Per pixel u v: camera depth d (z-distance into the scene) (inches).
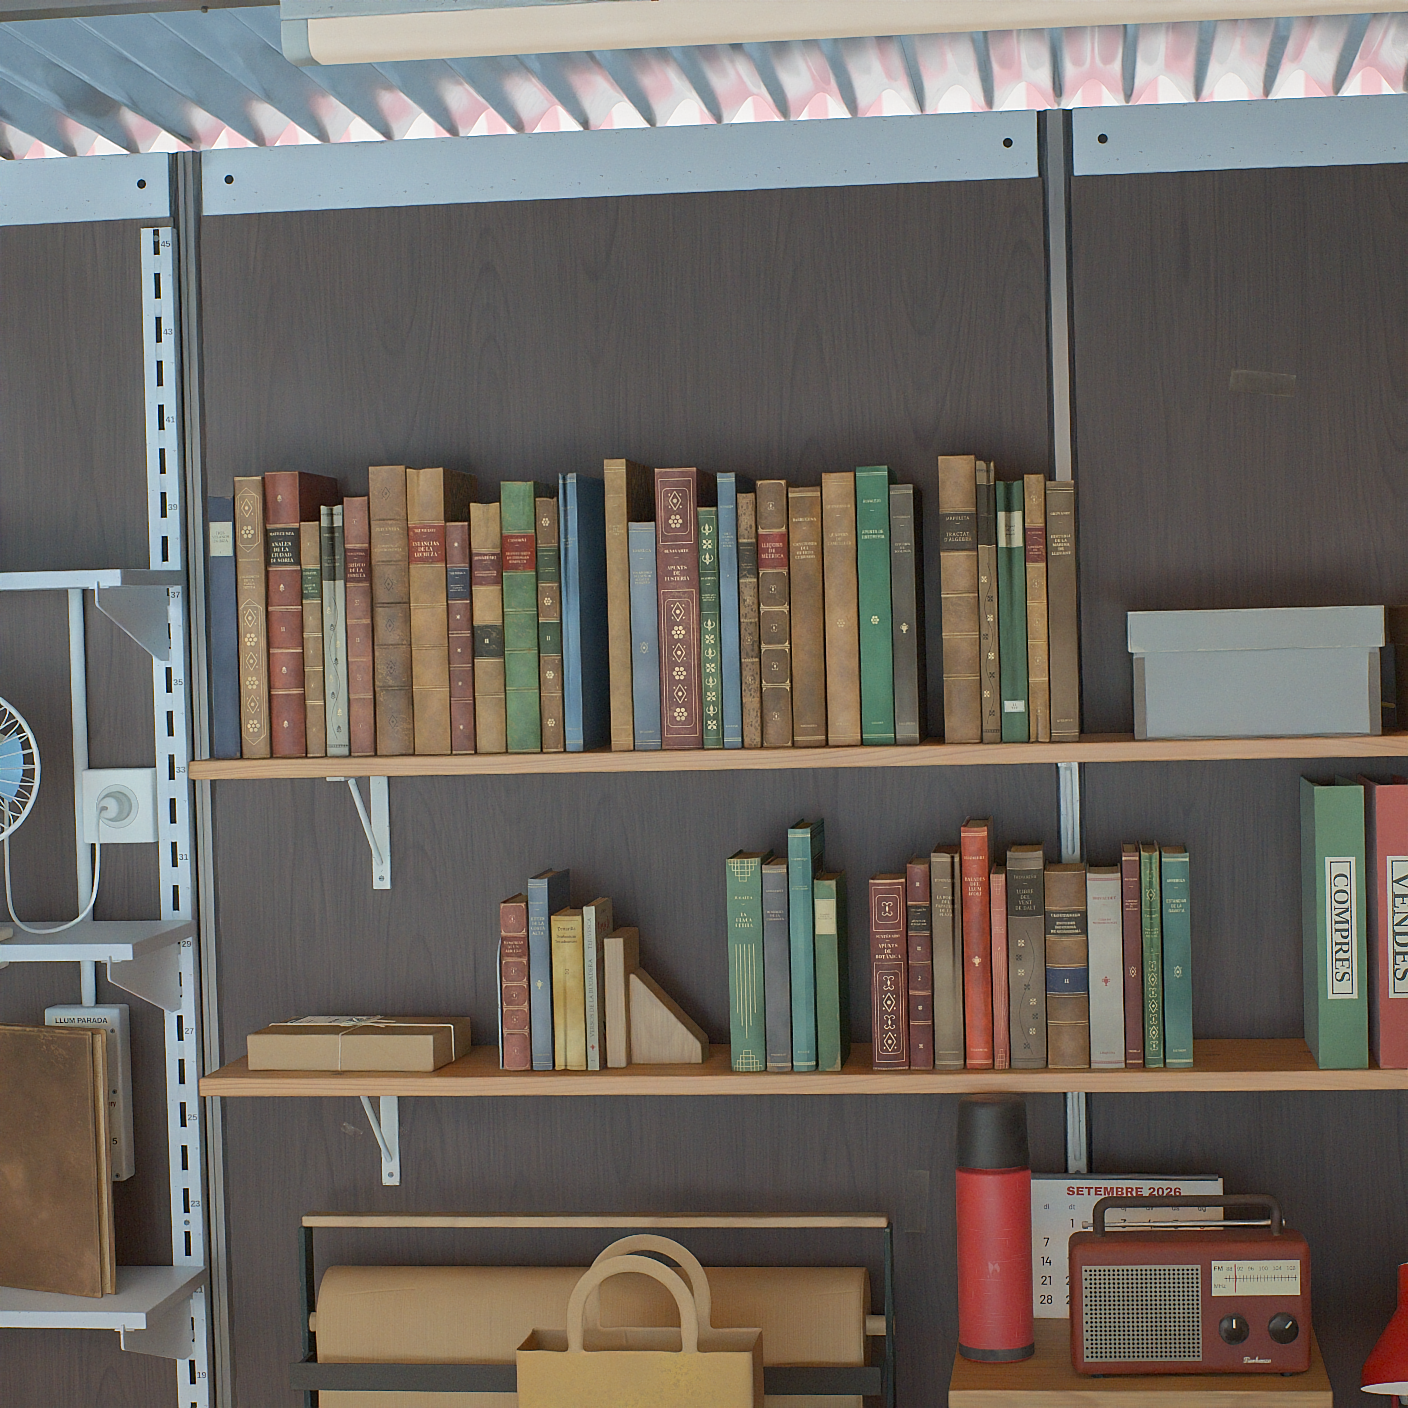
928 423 129.12
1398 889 118.26
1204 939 128.29
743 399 130.12
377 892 132.93
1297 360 127.01
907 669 121.12
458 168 131.35
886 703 121.33
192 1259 133.69
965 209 128.62
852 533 121.47
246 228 132.75
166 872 133.27
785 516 121.84
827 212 129.39
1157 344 127.75
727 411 130.23
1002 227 128.44
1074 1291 114.03
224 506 124.54
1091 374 128.15
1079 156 127.84
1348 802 118.42
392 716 123.91
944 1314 130.25
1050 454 128.85
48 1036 128.15
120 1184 134.92
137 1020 134.56
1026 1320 117.13
